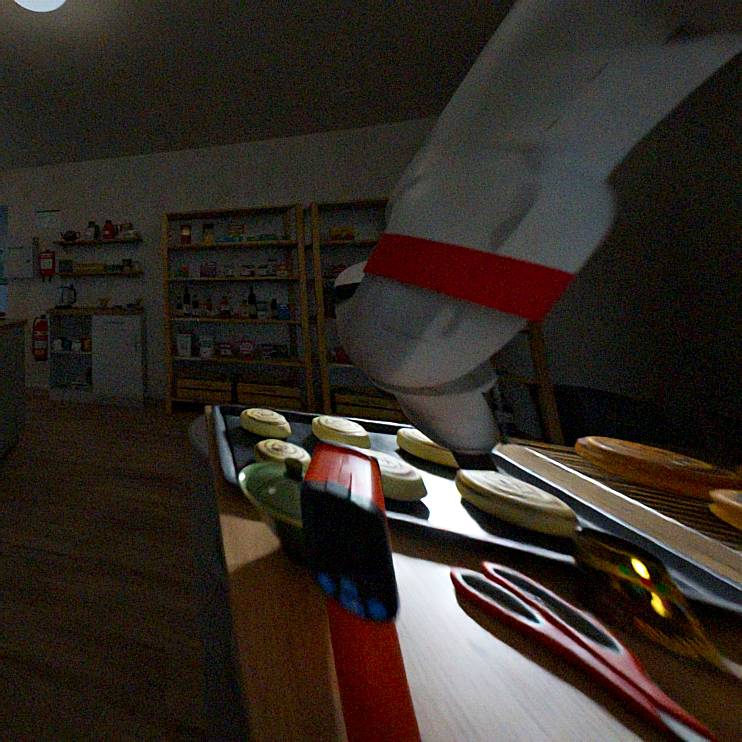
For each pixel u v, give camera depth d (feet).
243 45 6.556
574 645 1.096
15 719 3.498
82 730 3.416
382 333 0.879
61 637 4.106
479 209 0.734
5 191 13.430
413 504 1.600
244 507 1.548
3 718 3.509
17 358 8.295
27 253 12.495
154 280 11.694
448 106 0.885
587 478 1.859
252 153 11.076
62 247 12.345
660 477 1.807
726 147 8.185
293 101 8.666
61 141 10.778
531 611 1.167
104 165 12.391
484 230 0.732
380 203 9.468
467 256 0.749
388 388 1.078
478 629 1.133
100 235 12.294
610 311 8.961
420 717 0.925
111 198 12.256
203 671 3.290
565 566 1.372
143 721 3.467
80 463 7.529
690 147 8.564
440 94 8.769
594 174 0.767
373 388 9.770
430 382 0.878
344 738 0.873
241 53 6.778
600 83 0.716
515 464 1.916
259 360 9.667
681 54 0.687
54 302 12.636
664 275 8.824
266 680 0.951
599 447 1.932
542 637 1.110
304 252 10.402
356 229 10.223
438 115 9.878
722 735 1.018
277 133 10.522
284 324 10.577
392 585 0.738
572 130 0.744
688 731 0.981
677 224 8.696
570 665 1.087
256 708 0.901
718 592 1.370
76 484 6.791
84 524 5.740
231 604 1.133
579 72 0.722
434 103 9.190
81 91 7.954
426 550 1.385
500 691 1.000
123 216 12.103
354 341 0.939
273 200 10.838
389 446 2.094
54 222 12.797
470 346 0.807
